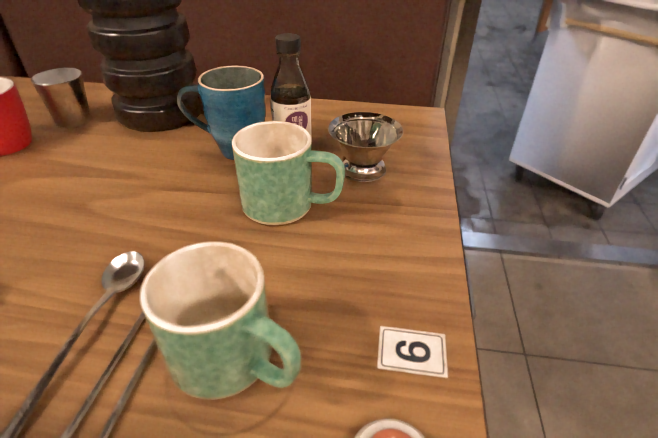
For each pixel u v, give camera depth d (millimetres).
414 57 1060
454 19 1078
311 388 362
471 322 416
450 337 402
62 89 663
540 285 1414
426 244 500
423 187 588
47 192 571
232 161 634
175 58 666
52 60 1200
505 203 1757
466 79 2767
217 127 590
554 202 1766
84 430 333
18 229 513
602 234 1615
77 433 331
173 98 690
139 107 680
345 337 401
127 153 648
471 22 1077
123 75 639
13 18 1139
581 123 1551
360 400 354
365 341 398
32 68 1224
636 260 1507
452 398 356
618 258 1514
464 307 429
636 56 1343
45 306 425
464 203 1754
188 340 297
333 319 416
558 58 1526
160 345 318
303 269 467
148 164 626
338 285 450
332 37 1057
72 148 658
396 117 749
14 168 614
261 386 363
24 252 483
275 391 359
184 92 576
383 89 1121
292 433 333
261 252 487
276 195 490
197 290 383
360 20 1024
